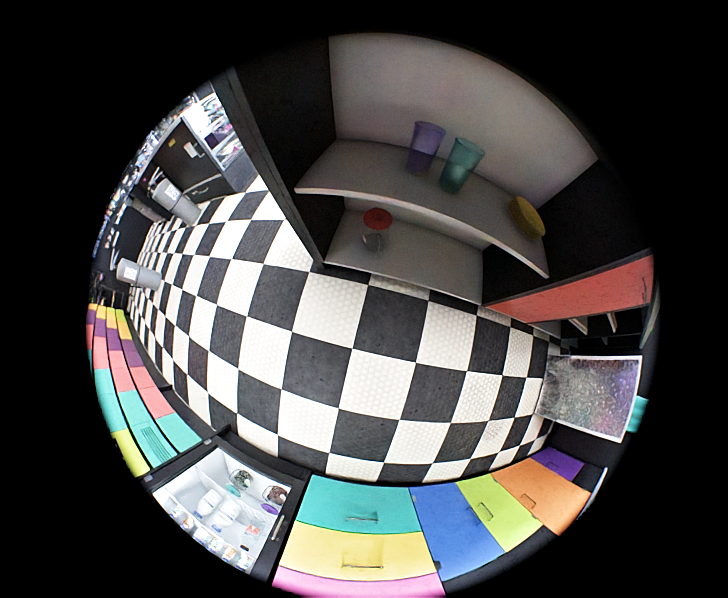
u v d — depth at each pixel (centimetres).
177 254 69.9
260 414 63.6
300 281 73.2
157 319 61.1
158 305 62.7
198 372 62.3
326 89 10.9
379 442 65.9
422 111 17.4
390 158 29.8
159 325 60.9
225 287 70.4
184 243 71.5
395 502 43.0
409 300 74.8
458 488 49.3
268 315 70.4
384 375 70.3
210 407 60.1
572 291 24.3
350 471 62.4
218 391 62.6
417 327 73.6
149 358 52.1
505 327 76.5
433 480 63.0
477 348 74.0
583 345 63.2
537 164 15.5
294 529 17.4
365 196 28.5
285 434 63.3
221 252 72.6
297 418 65.2
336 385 68.6
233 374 65.1
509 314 65.8
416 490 51.8
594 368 29.4
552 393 59.5
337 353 70.3
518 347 75.7
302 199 32.7
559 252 24.1
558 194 18.1
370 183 28.0
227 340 67.1
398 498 45.9
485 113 10.8
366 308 73.3
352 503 40.0
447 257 68.2
